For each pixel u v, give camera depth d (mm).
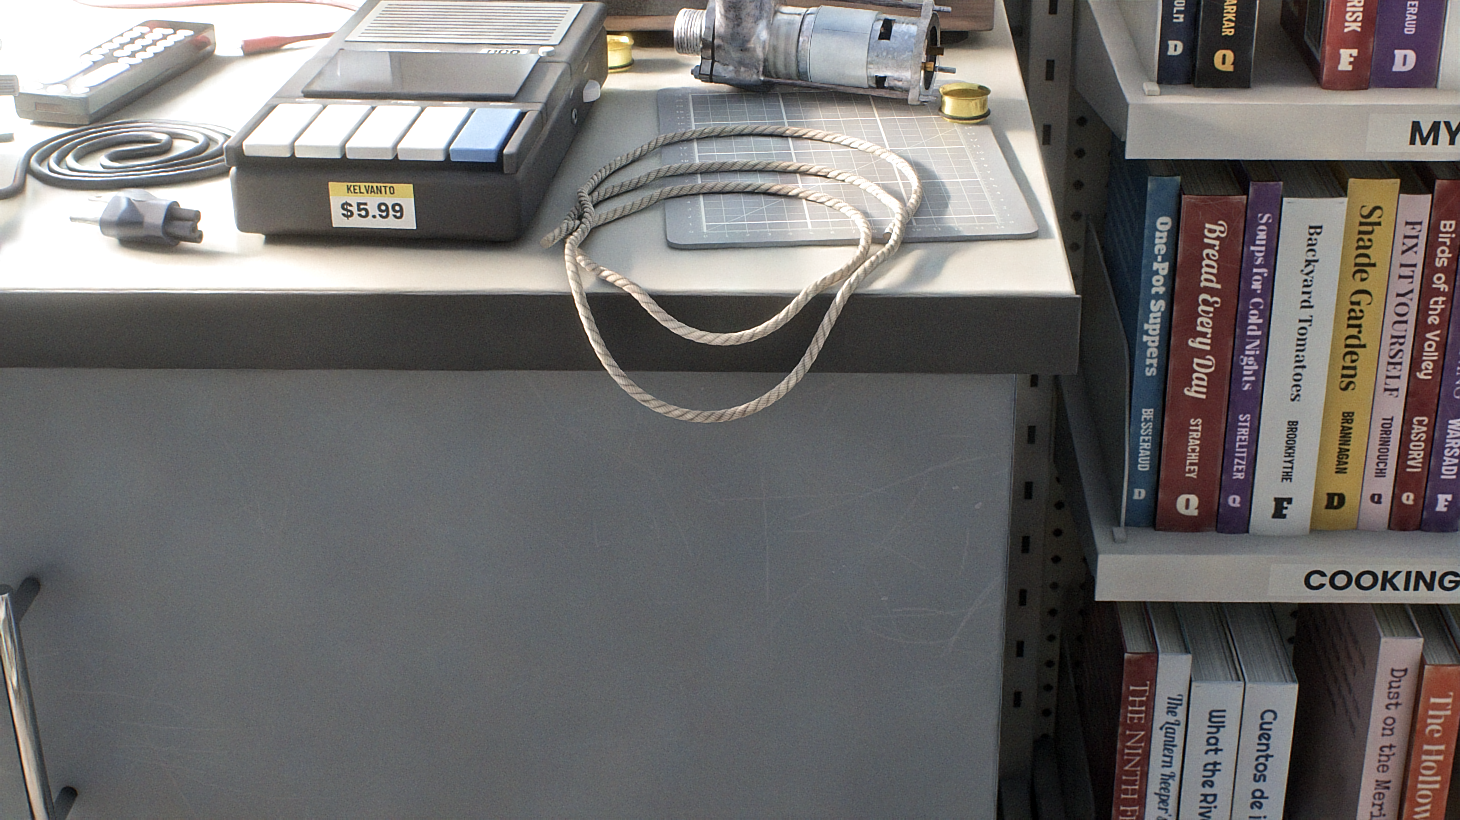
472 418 1053
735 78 1209
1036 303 980
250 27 1375
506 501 1073
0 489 1081
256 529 1085
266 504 1079
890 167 1120
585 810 1152
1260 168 1393
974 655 1101
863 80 1197
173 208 1032
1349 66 1326
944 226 1045
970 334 988
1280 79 1353
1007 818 1837
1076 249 1704
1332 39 1320
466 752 1139
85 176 1117
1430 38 1322
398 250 1033
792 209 1068
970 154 1136
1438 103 1303
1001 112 1206
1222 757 1497
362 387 1048
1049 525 1812
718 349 996
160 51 1263
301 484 1073
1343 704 1563
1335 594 1451
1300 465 1445
